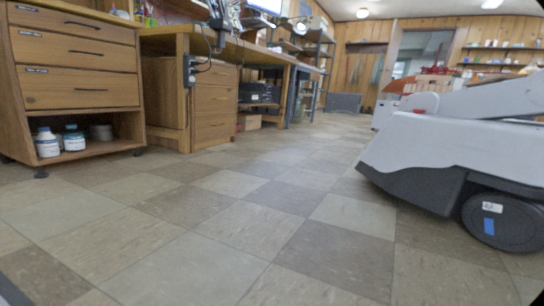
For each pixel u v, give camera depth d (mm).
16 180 845
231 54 1729
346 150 1622
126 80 1042
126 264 486
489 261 554
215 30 1163
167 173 1011
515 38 3964
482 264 543
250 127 2190
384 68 4252
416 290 460
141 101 1130
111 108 1018
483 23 4102
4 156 1091
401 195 769
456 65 4443
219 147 1503
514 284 479
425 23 4475
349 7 4256
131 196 785
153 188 857
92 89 902
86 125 1278
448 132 673
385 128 926
